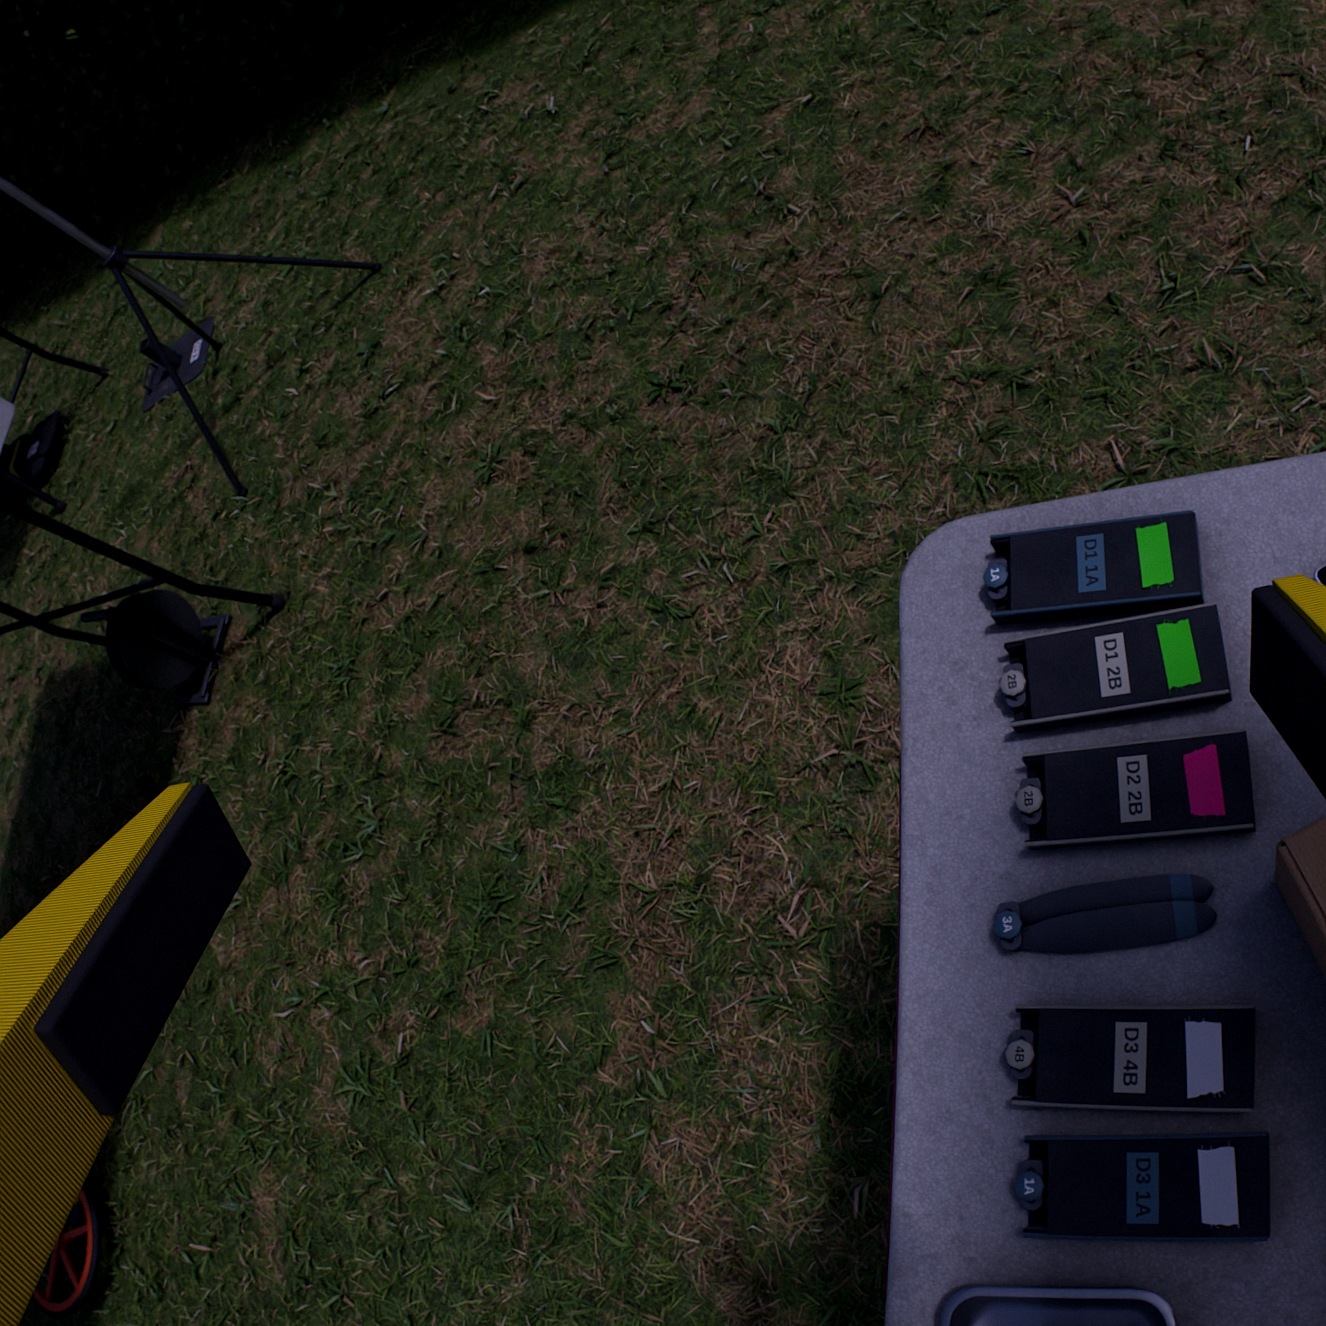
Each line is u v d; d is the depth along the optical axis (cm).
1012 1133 47.7
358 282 249.3
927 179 166.2
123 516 276.7
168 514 262.0
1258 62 139.3
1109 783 49.4
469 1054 156.1
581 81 230.4
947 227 160.7
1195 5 148.6
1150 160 144.5
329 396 238.0
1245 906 45.5
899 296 161.2
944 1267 46.9
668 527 170.2
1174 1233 40.7
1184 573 50.7
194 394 275.2
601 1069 143.6
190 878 9.3
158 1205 181.8
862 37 186.5
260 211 298.4
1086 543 54.1
